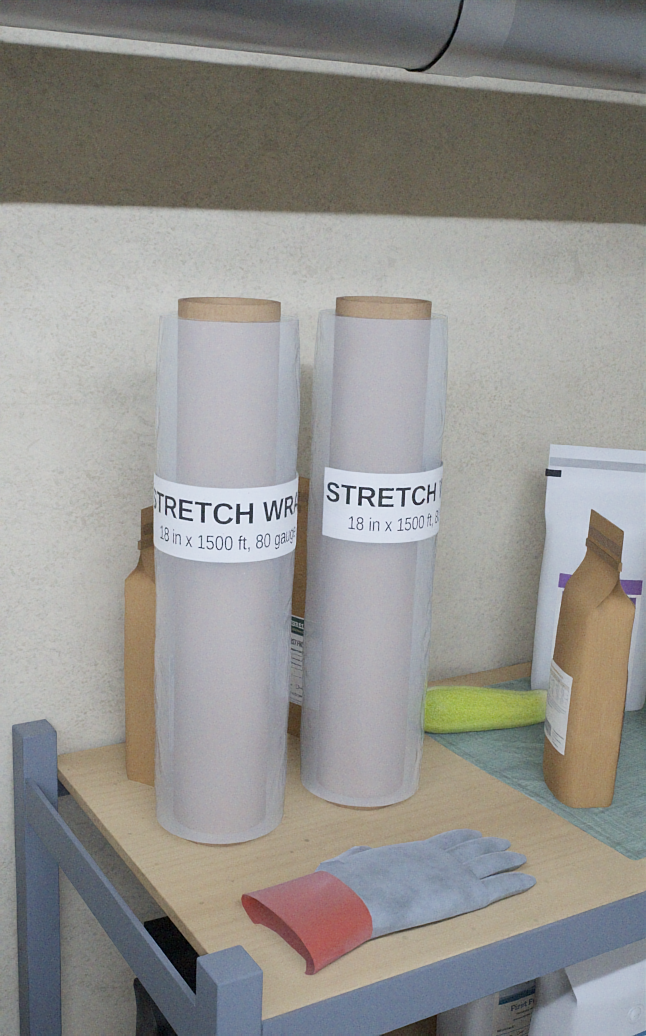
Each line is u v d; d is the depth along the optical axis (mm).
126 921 952
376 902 920
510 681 1445
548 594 1359
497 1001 1290
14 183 1074
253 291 1215
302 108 1196
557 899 989
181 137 1141
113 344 1154
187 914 950
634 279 1468
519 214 1359
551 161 1365
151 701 1133
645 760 1247
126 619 1130
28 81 1060
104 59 1088
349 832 1084
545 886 1007
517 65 945
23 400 1123
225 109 1156
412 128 1264
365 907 914
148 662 1126
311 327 1258
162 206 1147
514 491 1449
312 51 867
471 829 1064
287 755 1231
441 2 871
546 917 963
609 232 1431
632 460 1340
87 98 1089
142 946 926
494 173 1329
